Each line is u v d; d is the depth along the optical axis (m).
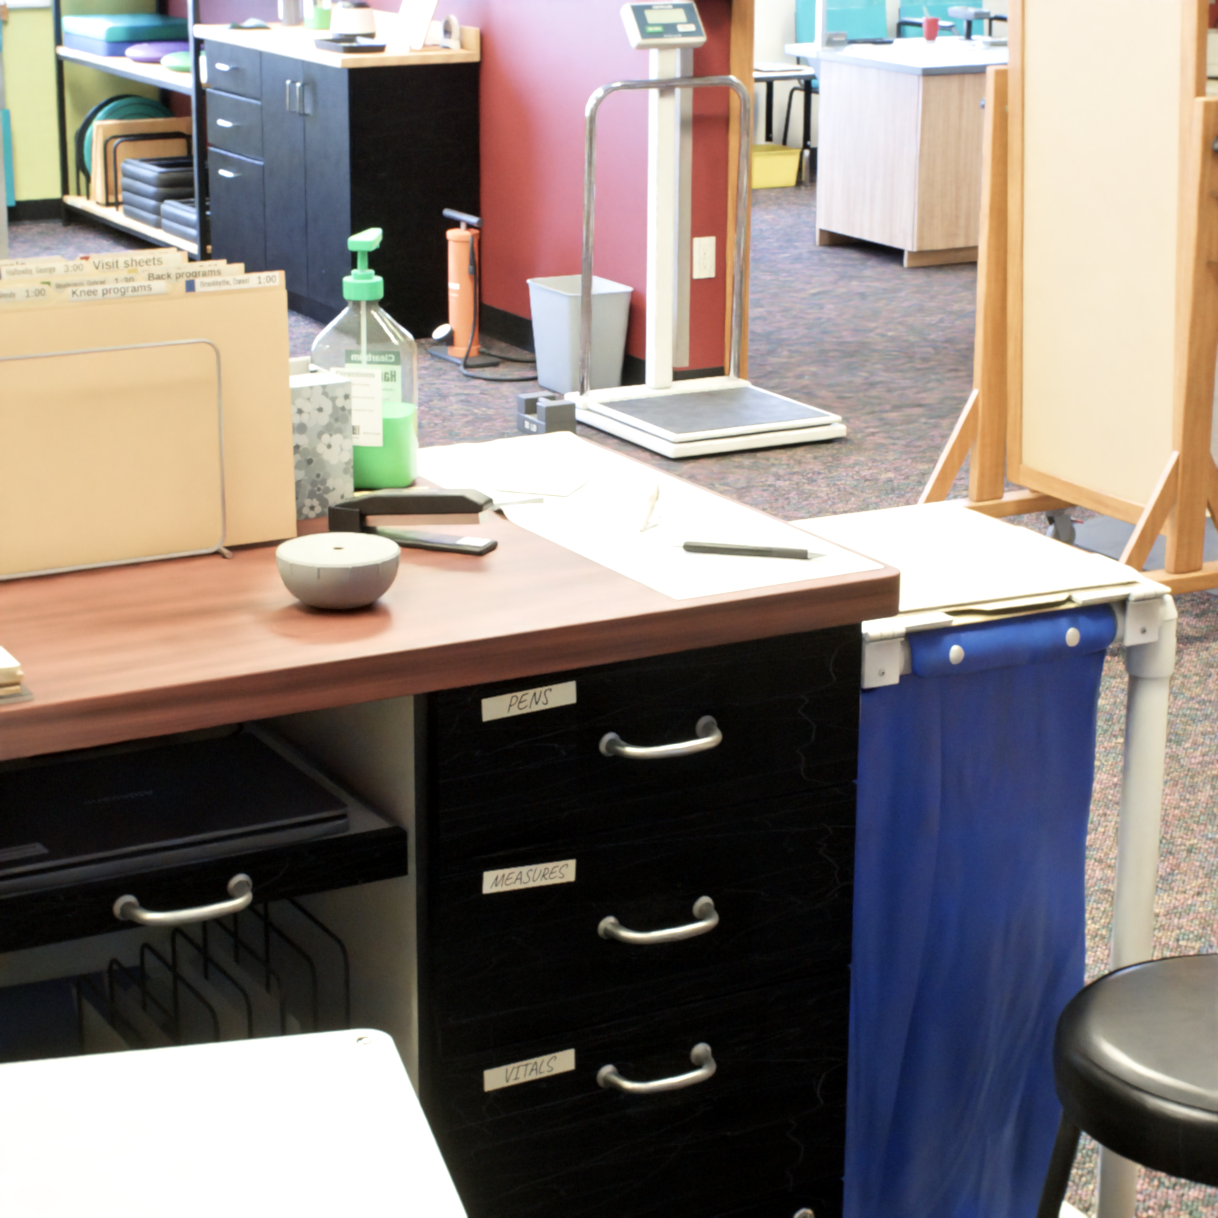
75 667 2.238
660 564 2.537
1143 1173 3.720
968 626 2.793
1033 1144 3.090
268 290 2.536
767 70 12.368
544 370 8.409
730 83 7.883
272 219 9.473
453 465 2.893
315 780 2.507
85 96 11.364
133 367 2.486
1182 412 5.847
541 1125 2.508
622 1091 2.543
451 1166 2.472
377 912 2.489
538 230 8.815
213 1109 1.934
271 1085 1.970
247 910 2.774
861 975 2.911
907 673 2.782
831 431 7.745
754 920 2.567
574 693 2.413
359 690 2.279
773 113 12.946
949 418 8.069
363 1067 1.998
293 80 9.132
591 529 2.653
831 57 10.726
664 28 7.768
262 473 2.566
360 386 2.760
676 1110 2.578
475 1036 2.451
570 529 2.652
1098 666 2.940
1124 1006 2.631
